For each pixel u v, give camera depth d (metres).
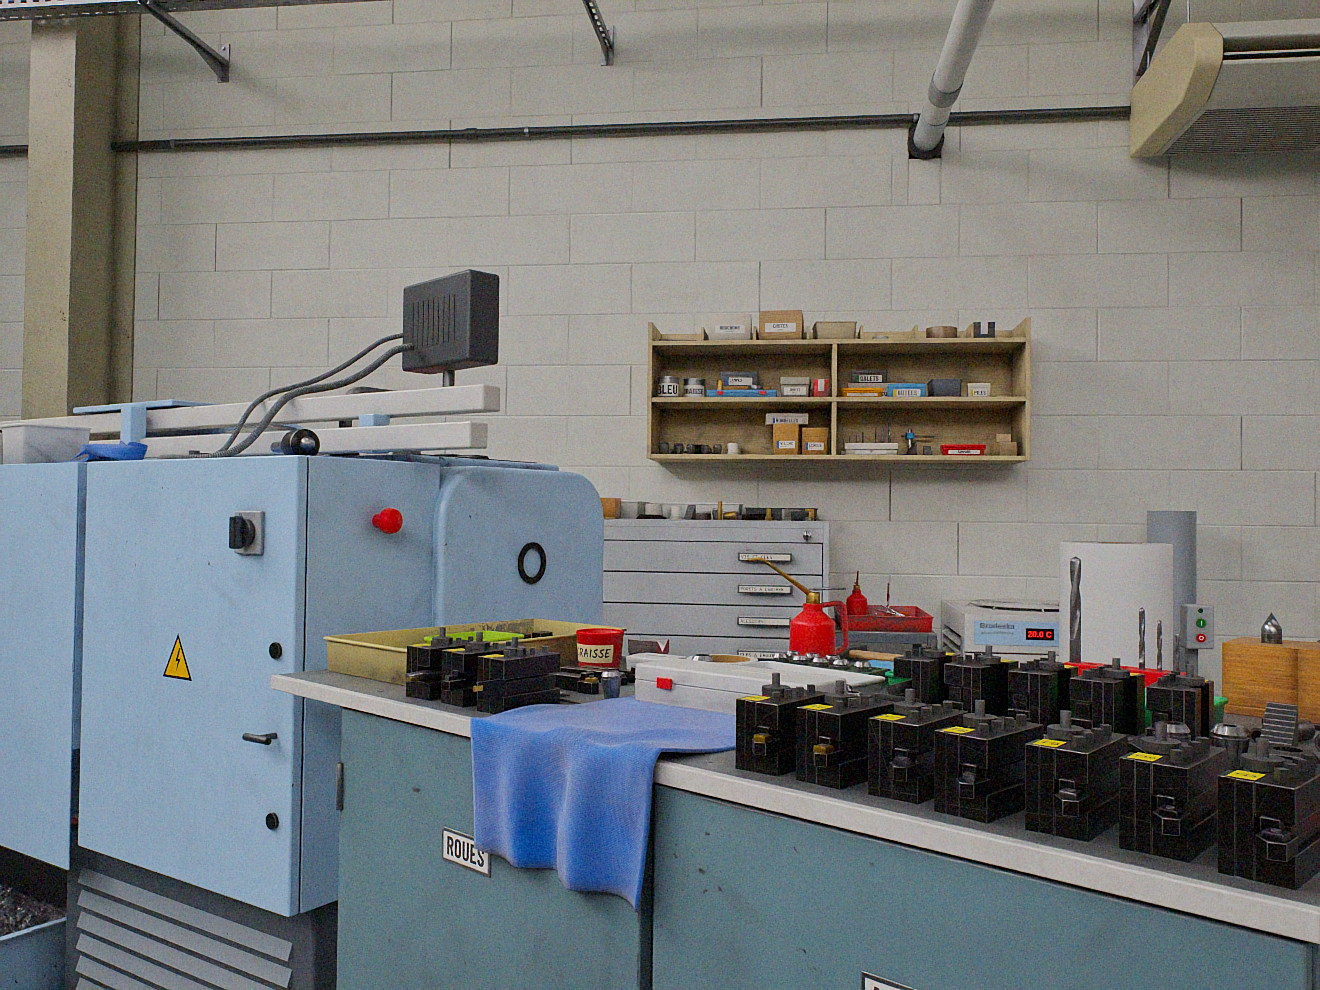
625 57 4.204
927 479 4.010
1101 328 3.941
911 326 4.032
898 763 0.848
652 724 1.160
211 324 4.408
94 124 4.328
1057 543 3.943
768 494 4.088
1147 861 0.722
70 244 4.061
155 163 4.459
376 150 4.331
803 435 3.862
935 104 3.533
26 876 2.488
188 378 4.415
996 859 0.768
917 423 4.012
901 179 4.051
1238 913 0.661
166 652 1.797
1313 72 3.264
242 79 4.418
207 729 1.728
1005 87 4.008
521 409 4.224
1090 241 3.954
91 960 2.027
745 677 1.216
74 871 2.069
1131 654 2.902
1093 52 3.970
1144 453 3.910
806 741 0.926
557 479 2.110
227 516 1.714
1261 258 3.875
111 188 4.438
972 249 4.009
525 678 1.243
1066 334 3.956
